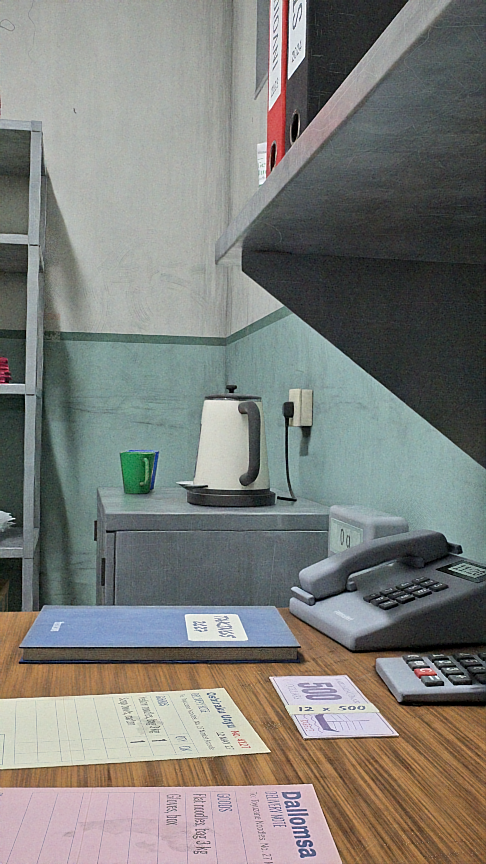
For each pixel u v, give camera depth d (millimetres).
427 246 942
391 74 481
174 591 1632
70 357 3043
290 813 514
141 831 488
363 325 1009
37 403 2992
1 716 672
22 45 2998
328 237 906
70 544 3053
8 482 3013
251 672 809
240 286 2876
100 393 3063
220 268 3131
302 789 547
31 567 2537
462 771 584
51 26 3014
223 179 3128
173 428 3110
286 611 1077
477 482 1160
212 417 1797
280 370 2292
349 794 544
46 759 588
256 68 2669
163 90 3086
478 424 1036
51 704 703
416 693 721
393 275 1015
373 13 822
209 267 3124
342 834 490
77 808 515
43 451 3032
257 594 1660
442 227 851
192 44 3101
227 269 3133
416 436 1371
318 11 808
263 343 2506
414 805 530
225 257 1028
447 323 1027
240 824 499
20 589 3025
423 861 461
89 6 3036
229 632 894
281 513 1666
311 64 807
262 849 470
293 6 858
